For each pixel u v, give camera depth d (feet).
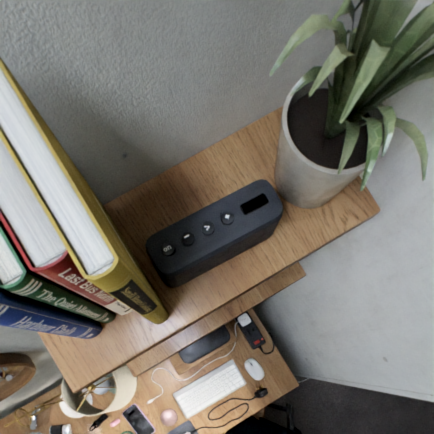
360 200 1.368
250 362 4.104
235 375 4.144
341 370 3.317
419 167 1.279
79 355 1.285
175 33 0.841
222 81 1.080
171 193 1.339
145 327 1.302
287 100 1.035
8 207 0.668
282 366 4.216
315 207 1.334
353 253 2.003
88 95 0.865
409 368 2.138
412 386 2.228
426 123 1.160
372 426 6.688
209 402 4.111
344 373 3.285
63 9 0.665
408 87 1.149
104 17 0.719
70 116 0.892
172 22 0.811
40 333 1.284
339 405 6.687
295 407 6.650
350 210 1.364
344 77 0.809
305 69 1.258
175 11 0.791
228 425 4.144
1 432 4.031
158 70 0.912
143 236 1.324
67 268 0.698
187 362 3.852
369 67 0.595
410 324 1.874
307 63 1.232
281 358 4.222
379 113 1.072
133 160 1.191
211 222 1.100
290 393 6.663
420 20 0.778
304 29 0.626
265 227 1.147
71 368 1.281
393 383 2.454
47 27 0.678
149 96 0.974
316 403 6.672
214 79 1.053
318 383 6.698
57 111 0.858
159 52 0.865
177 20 0.814
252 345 4.116
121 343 1.294
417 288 1.660
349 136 0.814
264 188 1.124
